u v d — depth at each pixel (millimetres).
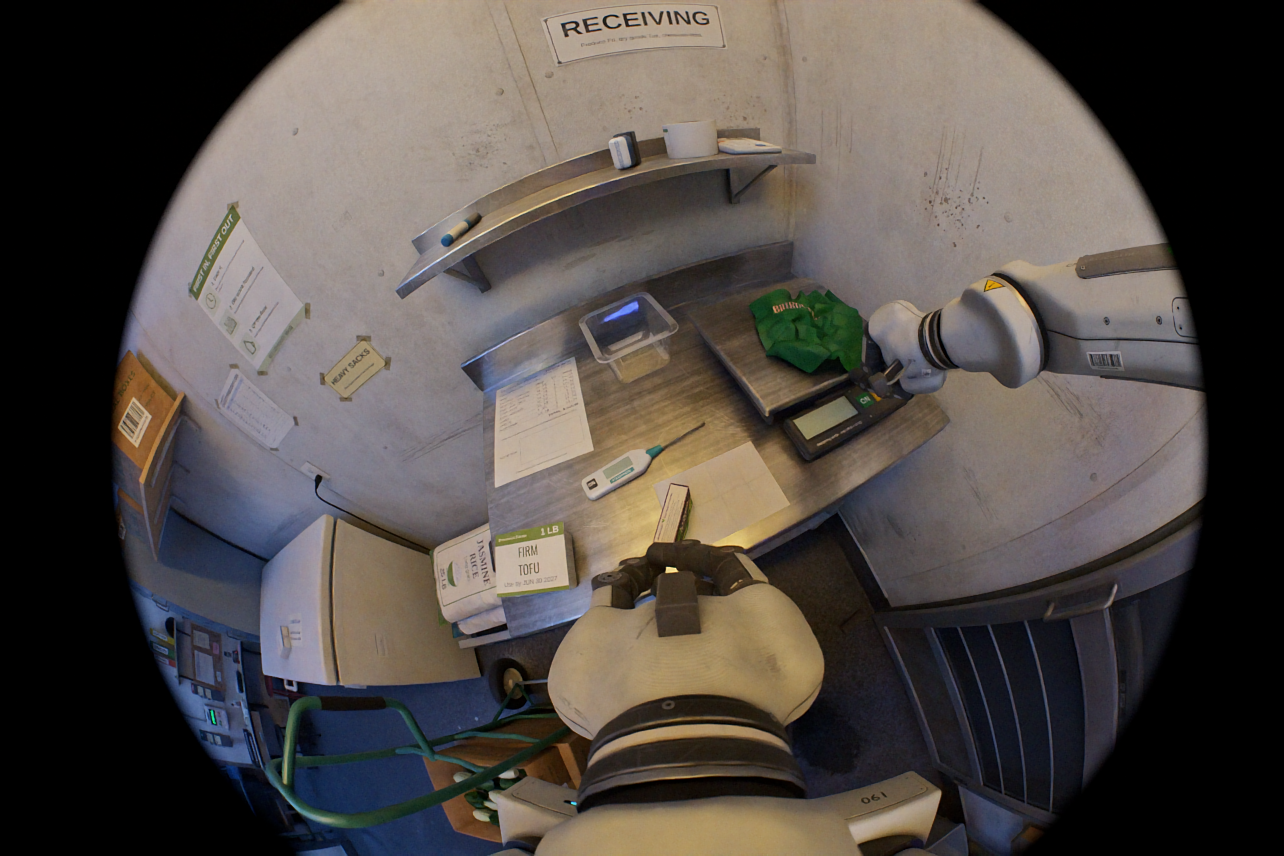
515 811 149
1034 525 270
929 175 237
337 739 700
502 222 323
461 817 295
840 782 594
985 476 390
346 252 309
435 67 129
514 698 910
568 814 158
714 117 382
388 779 622
